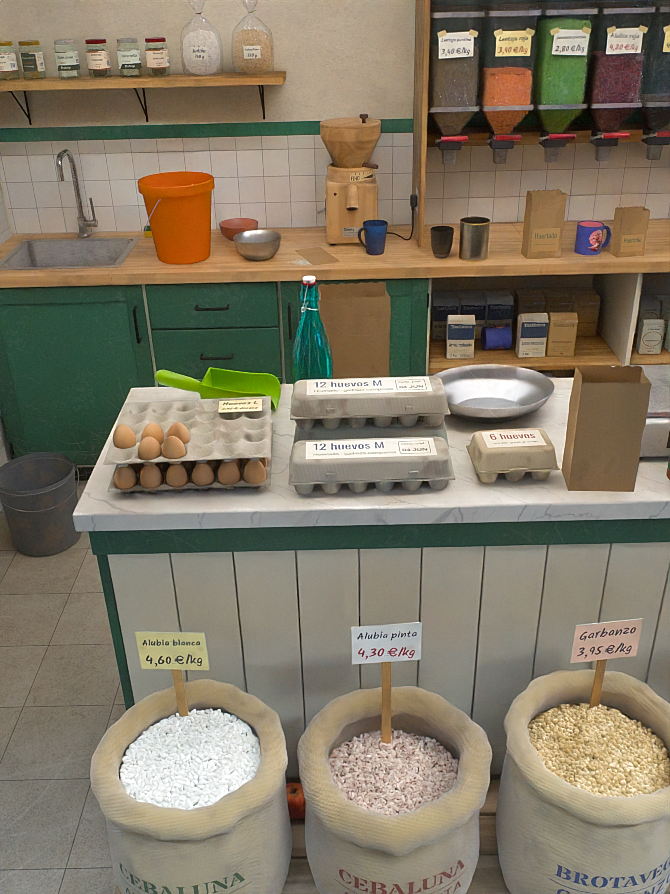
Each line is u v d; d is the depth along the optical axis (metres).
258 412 1.737
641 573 1.698
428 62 2.869
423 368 3.168
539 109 3.009
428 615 1.745
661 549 1.671
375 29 3.116
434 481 1.592
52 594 2.836
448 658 1.802
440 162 3.340
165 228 2.976
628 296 3.128
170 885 1.493
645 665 1.816
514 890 1.658
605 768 1.549
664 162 3.347
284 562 1.678
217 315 3.061
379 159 3.332
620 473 1.575
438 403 1.645
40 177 3.354
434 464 1.573
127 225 3.448
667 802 1.429
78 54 3.148
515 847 1.598
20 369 3.164
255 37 3.012
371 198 3.127
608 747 1.585
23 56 3.035
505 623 1.756
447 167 3.349
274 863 1.587
